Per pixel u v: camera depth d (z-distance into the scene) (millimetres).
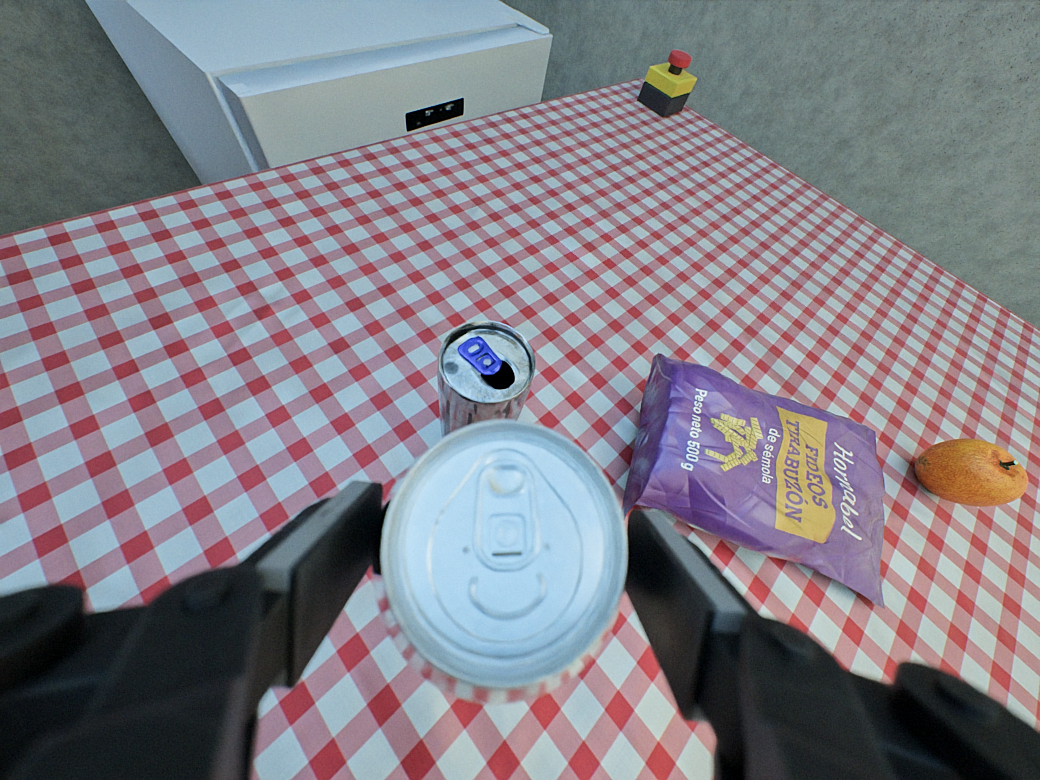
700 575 66
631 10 850
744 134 822
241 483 252
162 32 521
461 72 684
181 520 236
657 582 75
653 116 662
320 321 328
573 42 985
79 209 1025
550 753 211
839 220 588
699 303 428
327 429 281
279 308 327
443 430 233
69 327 286
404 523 81
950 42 568
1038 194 584
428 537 78
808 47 680
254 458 262
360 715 205
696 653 59
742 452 268
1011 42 531
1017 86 546
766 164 644
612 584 76
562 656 69
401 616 67
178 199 370
